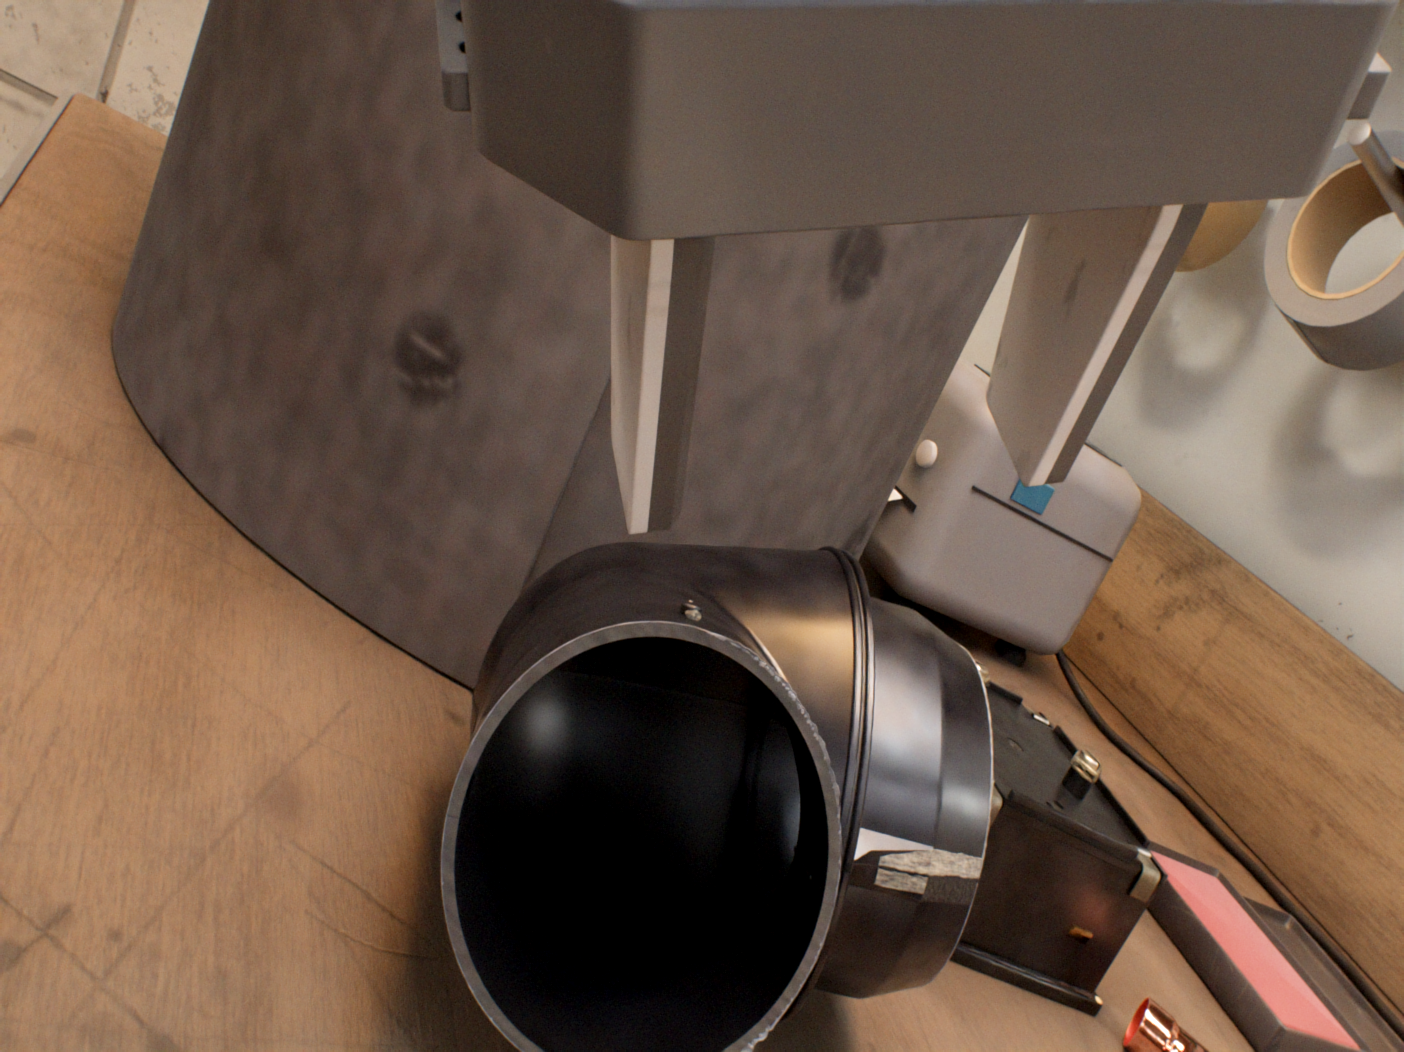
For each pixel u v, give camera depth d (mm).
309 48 325
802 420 359
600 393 322
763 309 335
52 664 257
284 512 341
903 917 256
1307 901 664
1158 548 816
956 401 658
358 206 321
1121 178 131
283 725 285
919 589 670
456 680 347
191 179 359
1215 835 679
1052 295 181
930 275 365
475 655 343
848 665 252
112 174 547
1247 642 739
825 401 361
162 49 1496
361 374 328
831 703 248
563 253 313
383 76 314
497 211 312
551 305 316
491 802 283
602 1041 232
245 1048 206
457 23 132
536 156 122
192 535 332
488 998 217
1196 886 536
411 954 247
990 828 365
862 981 268
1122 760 708
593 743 320
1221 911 527
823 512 389
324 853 257
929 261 362
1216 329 860
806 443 365
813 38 111
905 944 259
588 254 312
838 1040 307
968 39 115
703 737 334
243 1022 210
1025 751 415
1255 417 812
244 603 319
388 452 330
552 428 325
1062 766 425
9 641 255
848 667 252
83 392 364
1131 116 126
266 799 261
